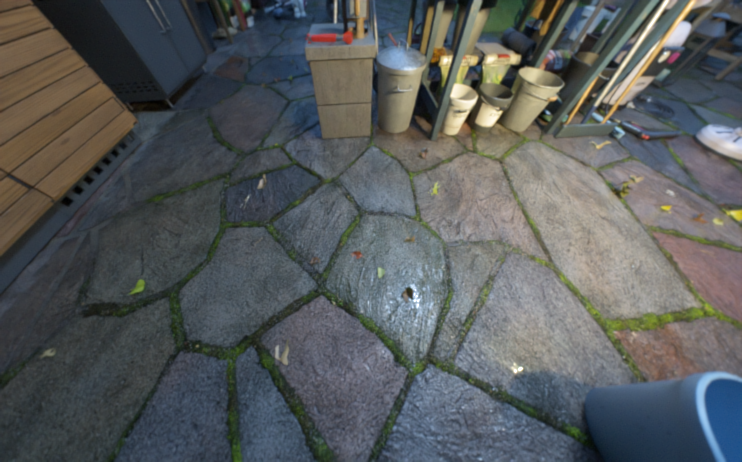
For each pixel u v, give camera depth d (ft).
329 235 2.776
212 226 2.877
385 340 2.053
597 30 8.590
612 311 2.206
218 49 7.408
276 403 1.786
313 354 1.996
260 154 3.800
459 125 3.976
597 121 4.477
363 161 3.675
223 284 2.398
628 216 2.951
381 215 2.976
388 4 12.067
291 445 1.637
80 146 2.973
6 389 1.831
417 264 2.534
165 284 2.402
